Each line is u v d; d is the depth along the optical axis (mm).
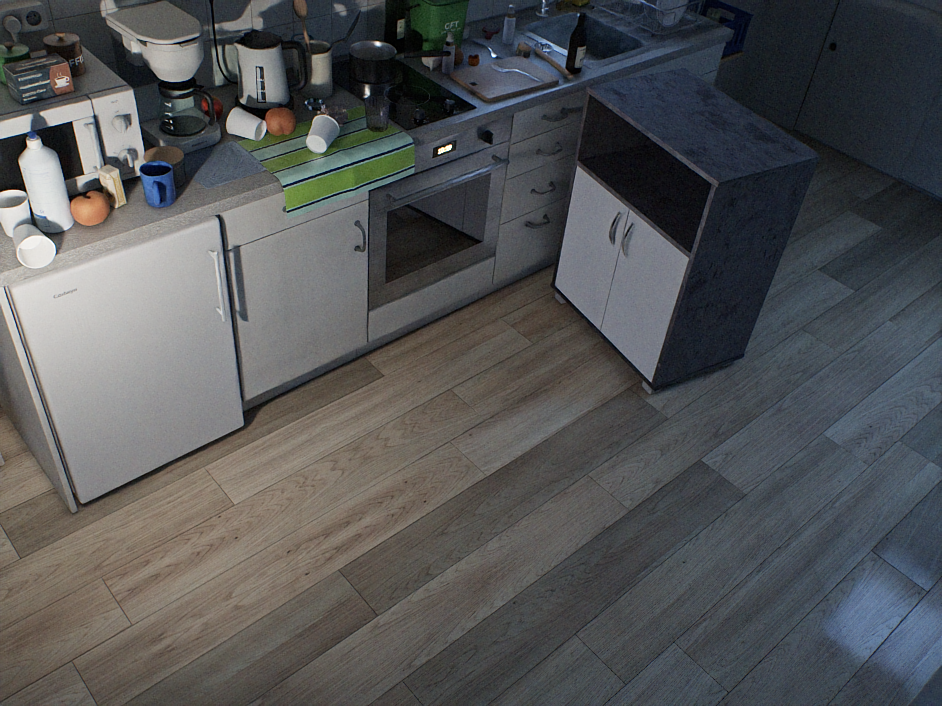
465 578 2604
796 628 2574
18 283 2121
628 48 3483
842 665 2497
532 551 2696
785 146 2848
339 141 2649
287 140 2623
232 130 2584
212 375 2699
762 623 2576
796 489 2976
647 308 3112
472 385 3219
